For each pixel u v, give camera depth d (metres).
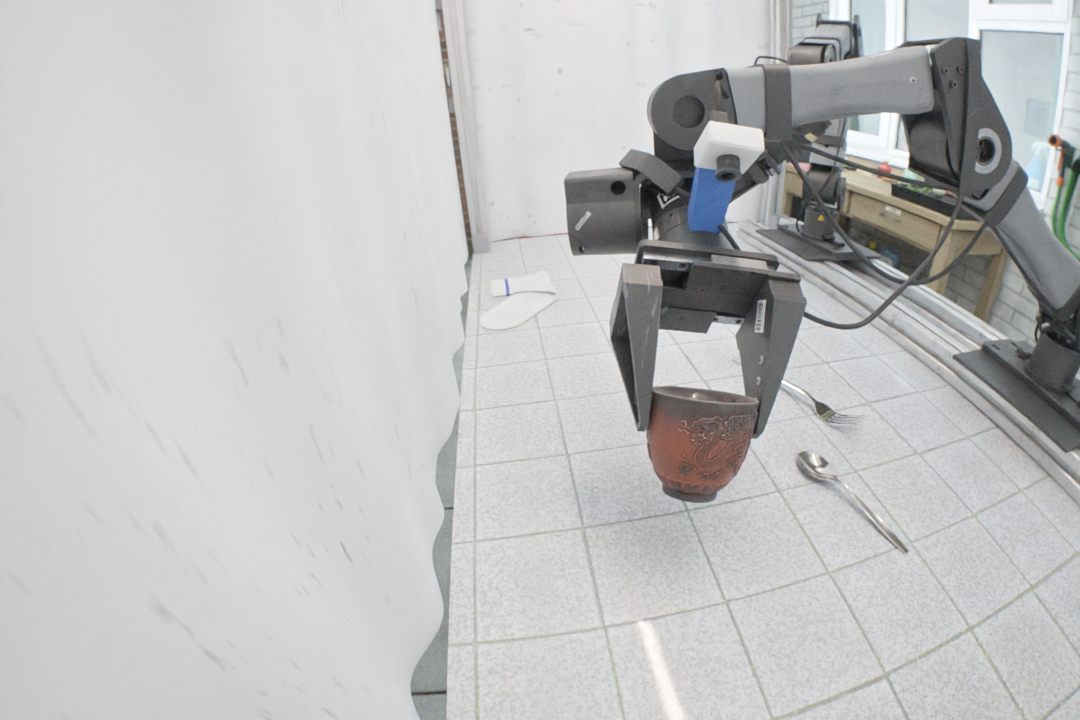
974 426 0.376
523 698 0.239
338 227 0.218
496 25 0.820
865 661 0.218
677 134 0.300
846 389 0.465
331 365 0.176
